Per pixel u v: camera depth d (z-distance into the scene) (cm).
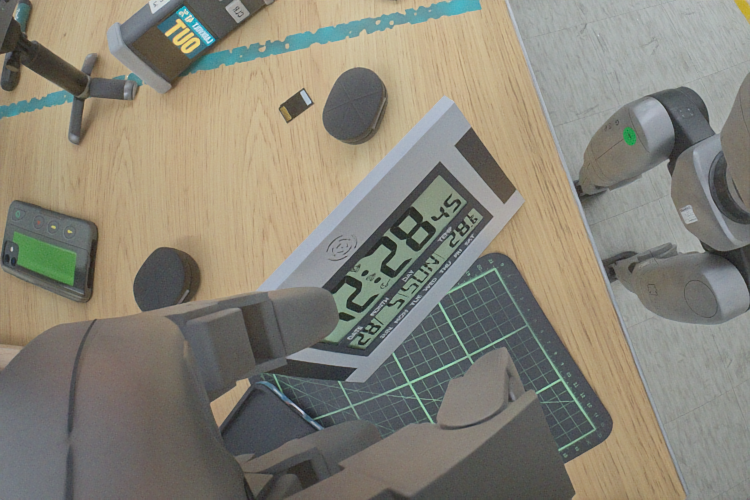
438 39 39.1
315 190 30.7
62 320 19.4
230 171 30.4
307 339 10.9
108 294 22.2
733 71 135.9
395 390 23.0
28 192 24.6
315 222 29.3
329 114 31.7
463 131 22.8
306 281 16.9
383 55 37.8
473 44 39.1
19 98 29.4
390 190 19.8
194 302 9.4
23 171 25.5
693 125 50.6
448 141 22.1
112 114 31.1
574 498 19.2
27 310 18.4
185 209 28.0
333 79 36.1
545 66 132.5
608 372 25.0
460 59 38.2
